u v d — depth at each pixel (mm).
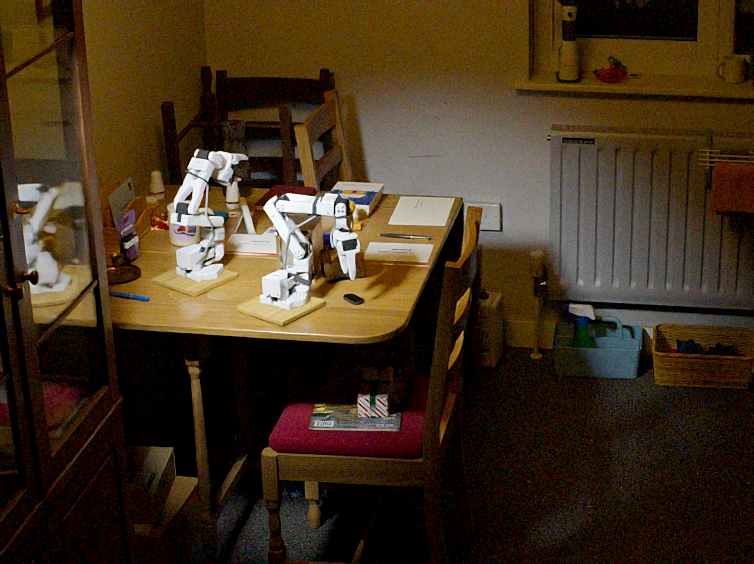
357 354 5051
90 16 3968
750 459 4319
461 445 3878
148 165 4459
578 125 4709
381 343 5123
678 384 4750
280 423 3621
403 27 4757
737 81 4652
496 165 4860
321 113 4537
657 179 4656
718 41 4696
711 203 4434
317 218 3704
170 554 3838
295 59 4869
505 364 4947
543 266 4866
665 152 4615
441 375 3416
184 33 4703
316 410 3653
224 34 4887
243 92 4900
